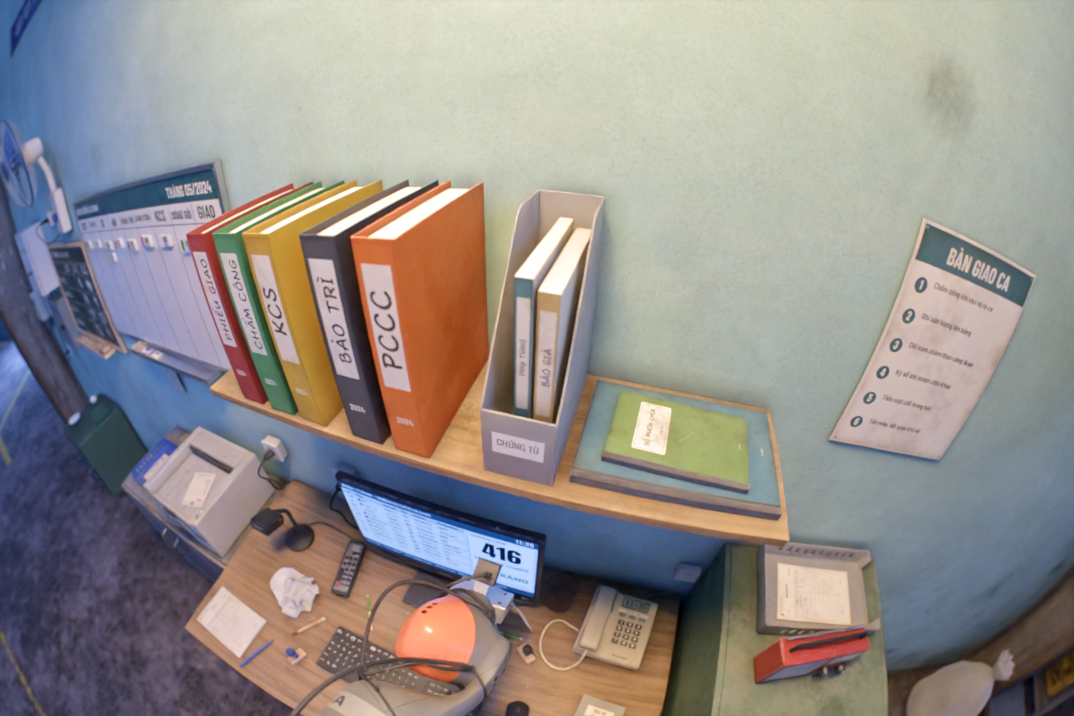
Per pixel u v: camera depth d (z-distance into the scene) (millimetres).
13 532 1498
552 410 507
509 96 523
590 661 944
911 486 646
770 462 558
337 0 477
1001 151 276
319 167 671
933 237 404
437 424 602
